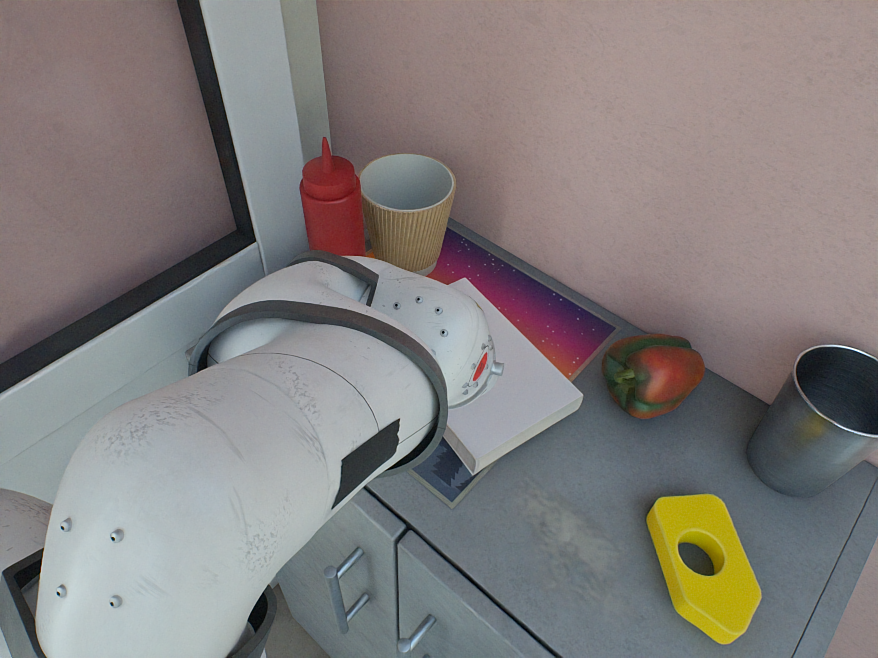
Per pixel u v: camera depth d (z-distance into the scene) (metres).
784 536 0.557
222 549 0.195
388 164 0.711
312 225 0.597
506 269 0.757
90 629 0.194
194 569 0.191
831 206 0.503
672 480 0.587
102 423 0.208
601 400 0.642
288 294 0.325
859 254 0.509
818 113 0.472
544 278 0.751
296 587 1.045
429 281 0.406
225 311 0.330
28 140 0.602
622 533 0.553
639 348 0.602
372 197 0.717
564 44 0.577
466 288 0.700
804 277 0.549
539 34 0.588
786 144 0.499
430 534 0.545
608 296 0.713
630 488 0.580
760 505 0.575
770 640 0.502
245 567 0.202
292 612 1.256
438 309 0.385
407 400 0.301
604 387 0.652
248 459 0.206
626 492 0.578
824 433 0.504
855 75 0.445
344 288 0.391
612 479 0.586
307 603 1.062
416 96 0.739
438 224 0.680
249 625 0.261
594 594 0.519
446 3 0.638
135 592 0.189
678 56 0.516
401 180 0.729
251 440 0.211
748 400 0.649
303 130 0.854
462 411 0.592
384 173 0.715
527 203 0.716
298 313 0.303
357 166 0.894
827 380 0.567
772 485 0.581
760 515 0.569
